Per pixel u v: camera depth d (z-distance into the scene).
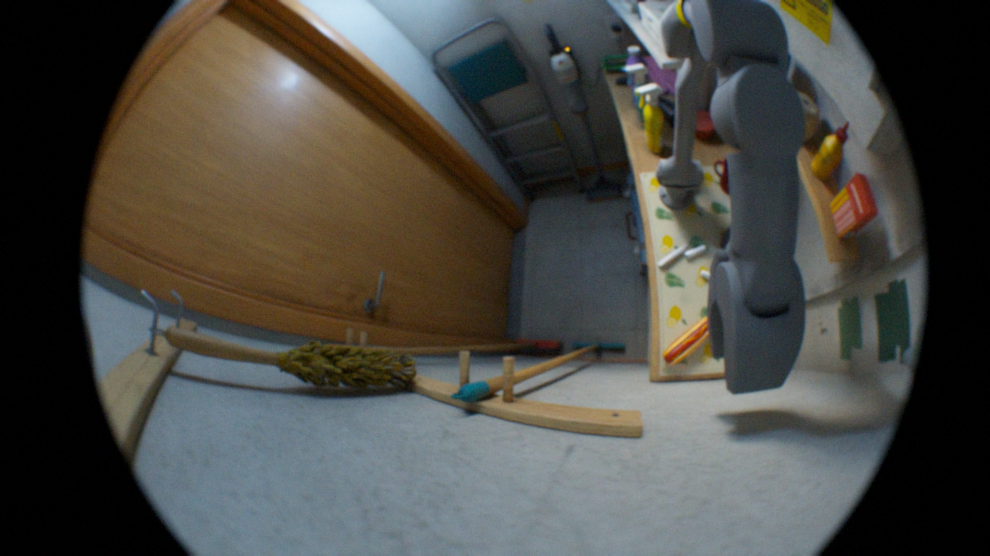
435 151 1.065
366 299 0.772
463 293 1.262
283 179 0.510
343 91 0.648
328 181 0.649
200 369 0.115
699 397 0.298
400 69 0.764
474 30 0.731
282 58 0.399
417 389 0.328
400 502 0.085
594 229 1.540
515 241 1.810
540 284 1.618
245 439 0.075
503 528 0.076
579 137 1.359
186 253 0.260
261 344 0.350
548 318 1.525
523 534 0.072
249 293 0.396
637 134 0.679
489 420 0.251
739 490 0.061
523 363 1.001
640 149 0.662
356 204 0.749
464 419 0.246
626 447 0.169
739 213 0.133
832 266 0.183
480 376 0.570
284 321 0.435
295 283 0.553
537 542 0.066
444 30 0.745
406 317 0.925
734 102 0.091
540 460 0.156
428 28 0.727
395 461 0.128
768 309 0.127
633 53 0.506
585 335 1.383
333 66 0.557
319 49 0.474
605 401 0.350
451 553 0.055
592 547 0.058
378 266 0.827
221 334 0.279
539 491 0.112
